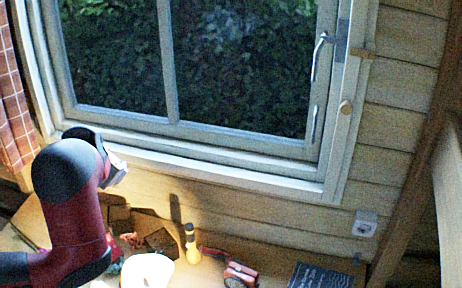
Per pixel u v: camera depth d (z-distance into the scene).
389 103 0.783
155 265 1.059
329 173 0.895
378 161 0.881
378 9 0.670
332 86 0.811
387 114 0.801
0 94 0.977
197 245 1.179
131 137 1.100
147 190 1.214
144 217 1.275
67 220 0.452
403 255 0.998
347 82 0.744
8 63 0.935
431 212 0.917
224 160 1.038
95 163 0.512
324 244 1.114
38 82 1.064
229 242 1.188
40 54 0.969
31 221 1.237
